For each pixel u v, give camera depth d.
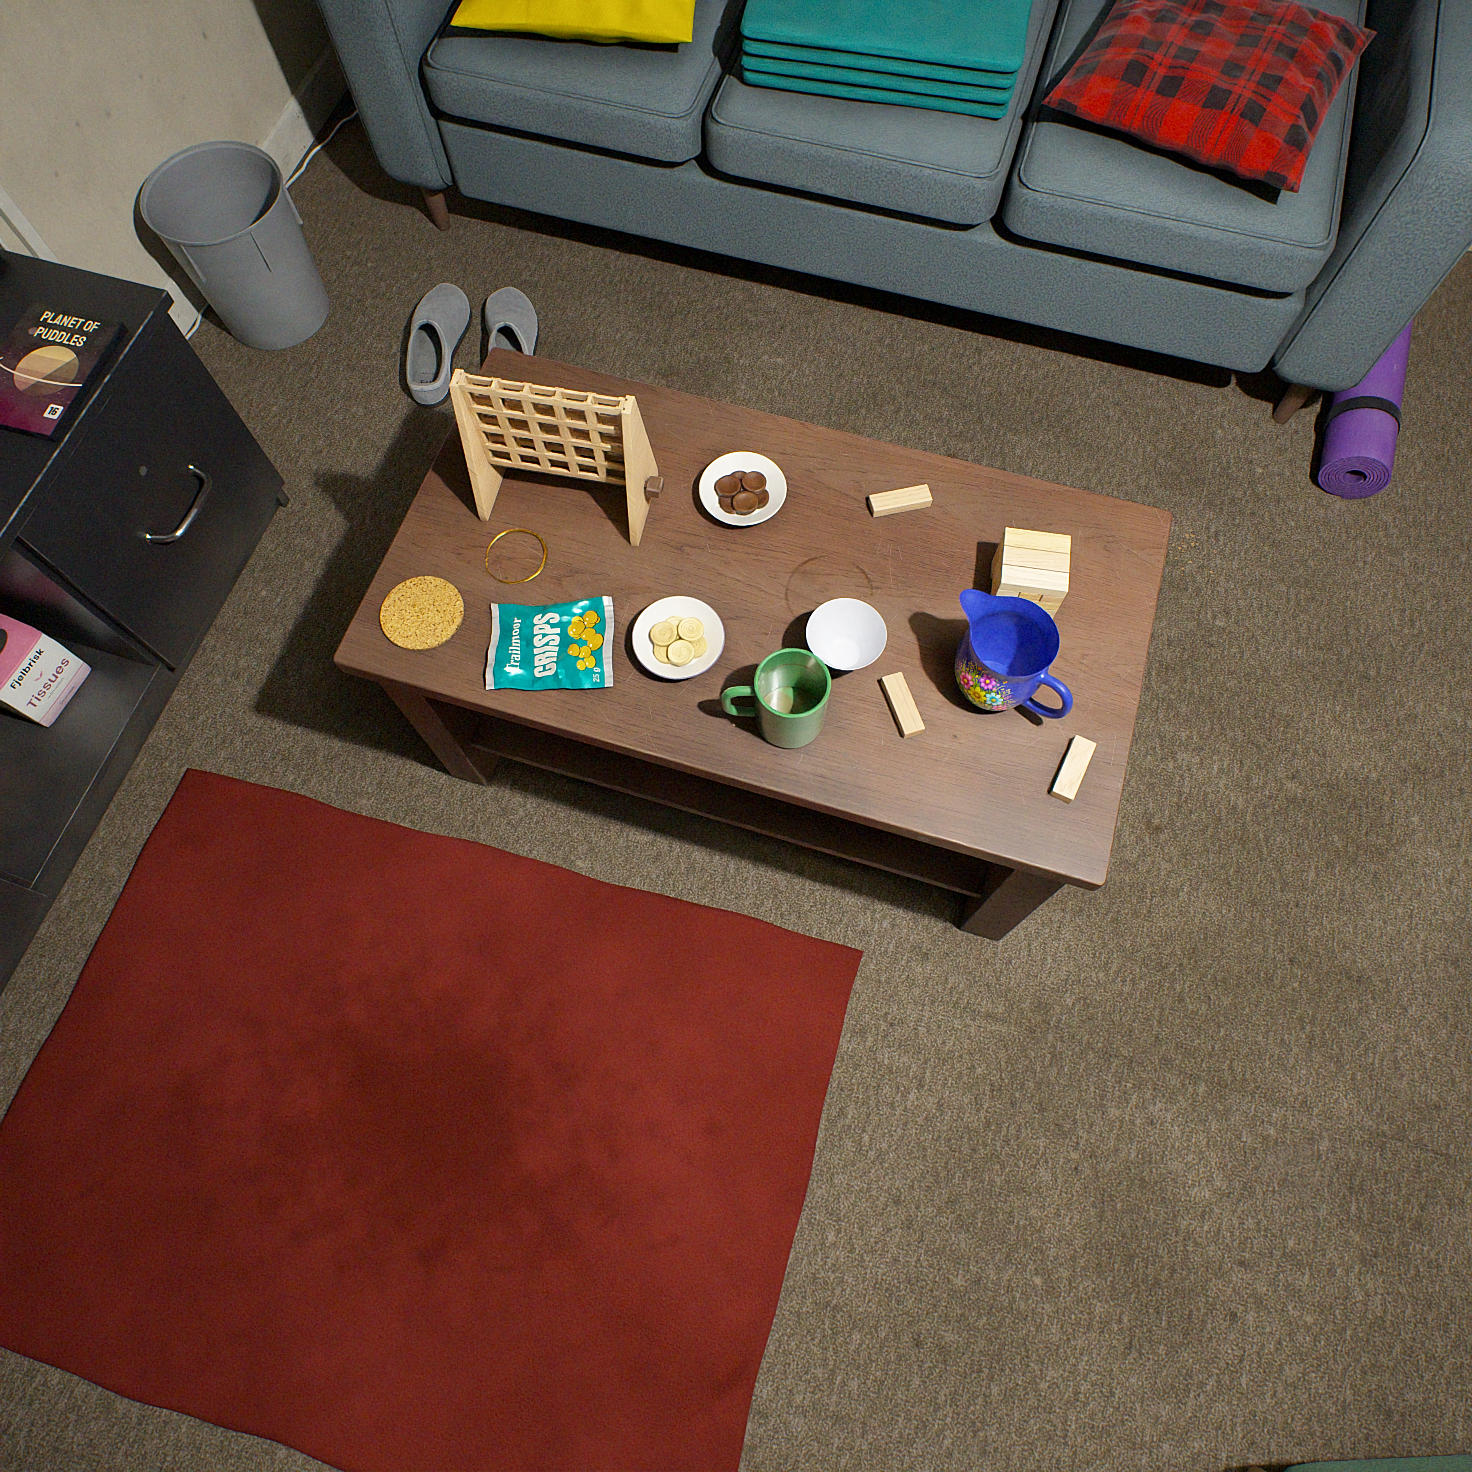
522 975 1.498
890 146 1.549
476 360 1.941
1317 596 1.726
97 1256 1.366
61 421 1.286
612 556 1.261
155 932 1.529
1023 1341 1.321
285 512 1.817
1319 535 1.771
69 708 1.592
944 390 1.899
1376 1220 1.368
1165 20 1.475
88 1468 1.282
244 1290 1.349
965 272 1.717
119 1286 1.352
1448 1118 1.415
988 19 1.488
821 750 1.161
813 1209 1.382
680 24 1.551
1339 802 1.589
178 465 1.509
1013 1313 1.333
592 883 1.549
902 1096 1.435
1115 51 1.467
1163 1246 1.360
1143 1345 1.317
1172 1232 1.366
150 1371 1.314
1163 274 1.615
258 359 1.948
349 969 1.505
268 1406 1.299
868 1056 1.456
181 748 1.648
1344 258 1.497
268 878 1.558
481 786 1.617
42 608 1.508
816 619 1.159
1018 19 1.487
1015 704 1.123
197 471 1.530
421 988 1.493
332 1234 1.372
